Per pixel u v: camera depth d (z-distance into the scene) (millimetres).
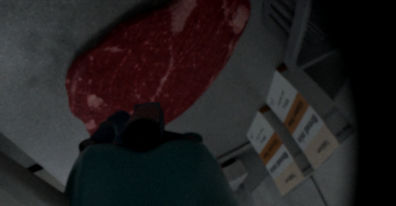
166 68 192
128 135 73
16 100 241
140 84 208
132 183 60
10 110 252
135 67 191
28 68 208
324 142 120
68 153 331
